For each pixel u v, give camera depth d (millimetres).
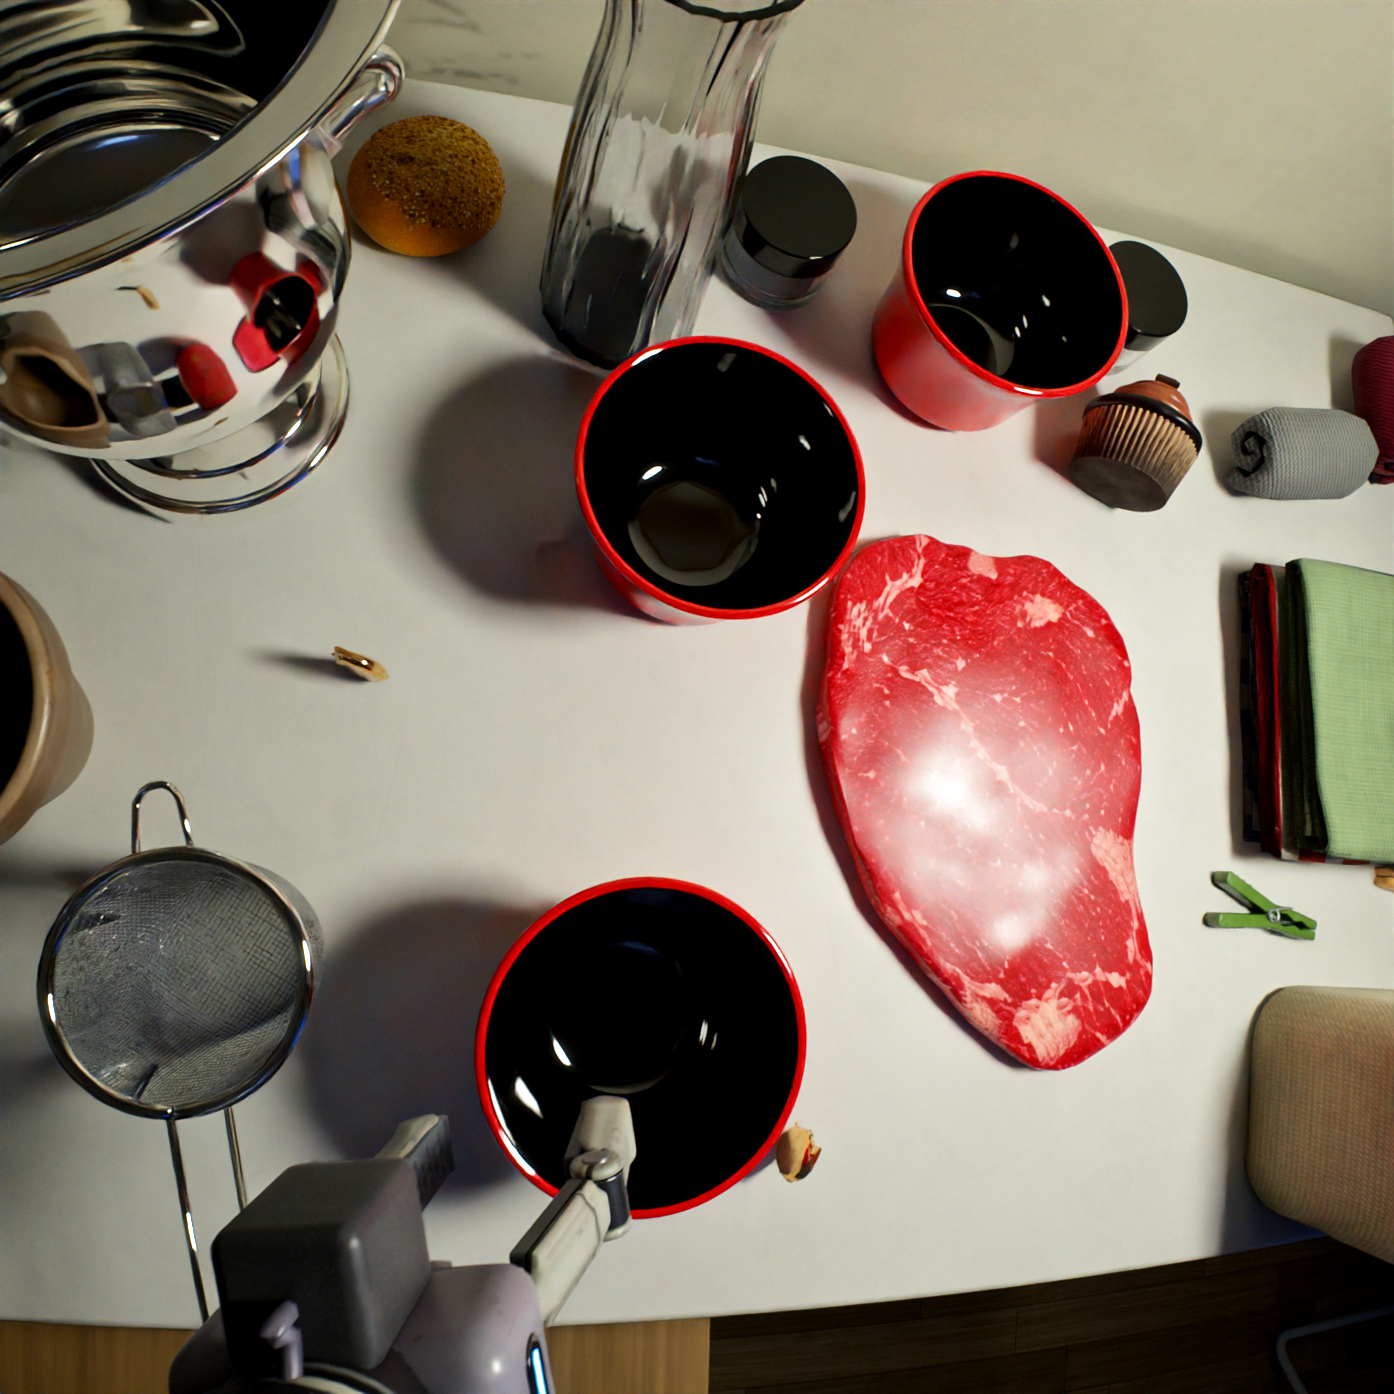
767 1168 390
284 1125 350
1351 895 486
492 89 464
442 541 402
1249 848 474
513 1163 295
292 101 166
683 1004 382
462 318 420
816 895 415
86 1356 424
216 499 363
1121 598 479
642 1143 340
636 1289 369
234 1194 341
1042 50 418
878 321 445
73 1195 327
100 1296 323
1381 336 566
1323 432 469
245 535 383
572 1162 193
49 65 265
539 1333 134
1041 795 430
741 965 350
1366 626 461
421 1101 363
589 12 413
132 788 357
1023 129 472
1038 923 418
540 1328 135
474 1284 132
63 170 299
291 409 361
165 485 352
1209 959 457
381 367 408
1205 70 417
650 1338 490
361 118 285
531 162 442
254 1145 346
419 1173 210
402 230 397
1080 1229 418
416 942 373
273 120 165
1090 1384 1186
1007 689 433
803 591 352
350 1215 118
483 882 383
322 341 289
